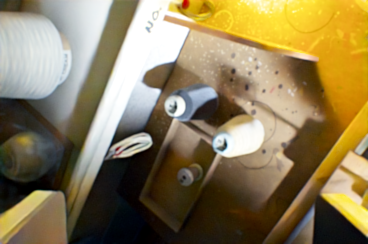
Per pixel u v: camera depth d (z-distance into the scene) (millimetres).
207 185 652
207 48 619
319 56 520
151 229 1084
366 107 474
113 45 289
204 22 617
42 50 281
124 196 772
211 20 609
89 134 300
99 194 744
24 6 347
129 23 278
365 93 493
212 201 650
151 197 726
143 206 744
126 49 267
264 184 590
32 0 340
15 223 73
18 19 276
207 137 620
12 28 266
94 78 306
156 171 703
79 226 759
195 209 672
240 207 620
